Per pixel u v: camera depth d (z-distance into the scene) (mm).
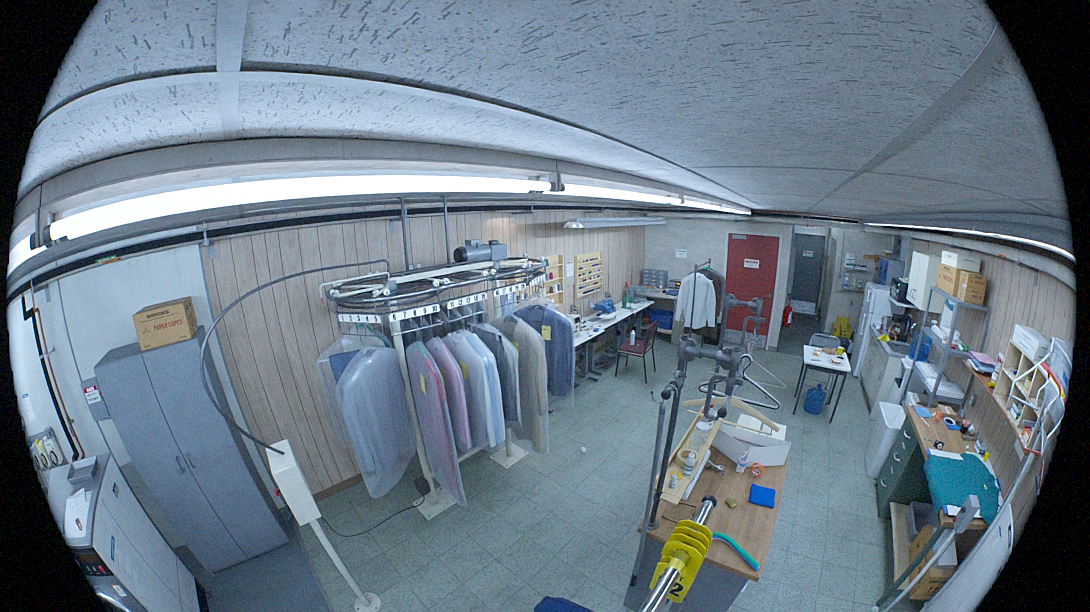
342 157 515
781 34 196
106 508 507
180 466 1176
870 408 3007
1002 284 1000
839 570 1333
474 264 2473
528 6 205
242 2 115
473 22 225
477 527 2242
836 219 3732
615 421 3634
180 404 1240
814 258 6761
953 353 1459
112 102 115
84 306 850
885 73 188
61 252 516
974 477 752
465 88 379
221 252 1643
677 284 6029
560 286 4398
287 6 145
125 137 190
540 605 573
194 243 1397
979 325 1328
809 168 789
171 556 928
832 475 2233
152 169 270
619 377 4678
